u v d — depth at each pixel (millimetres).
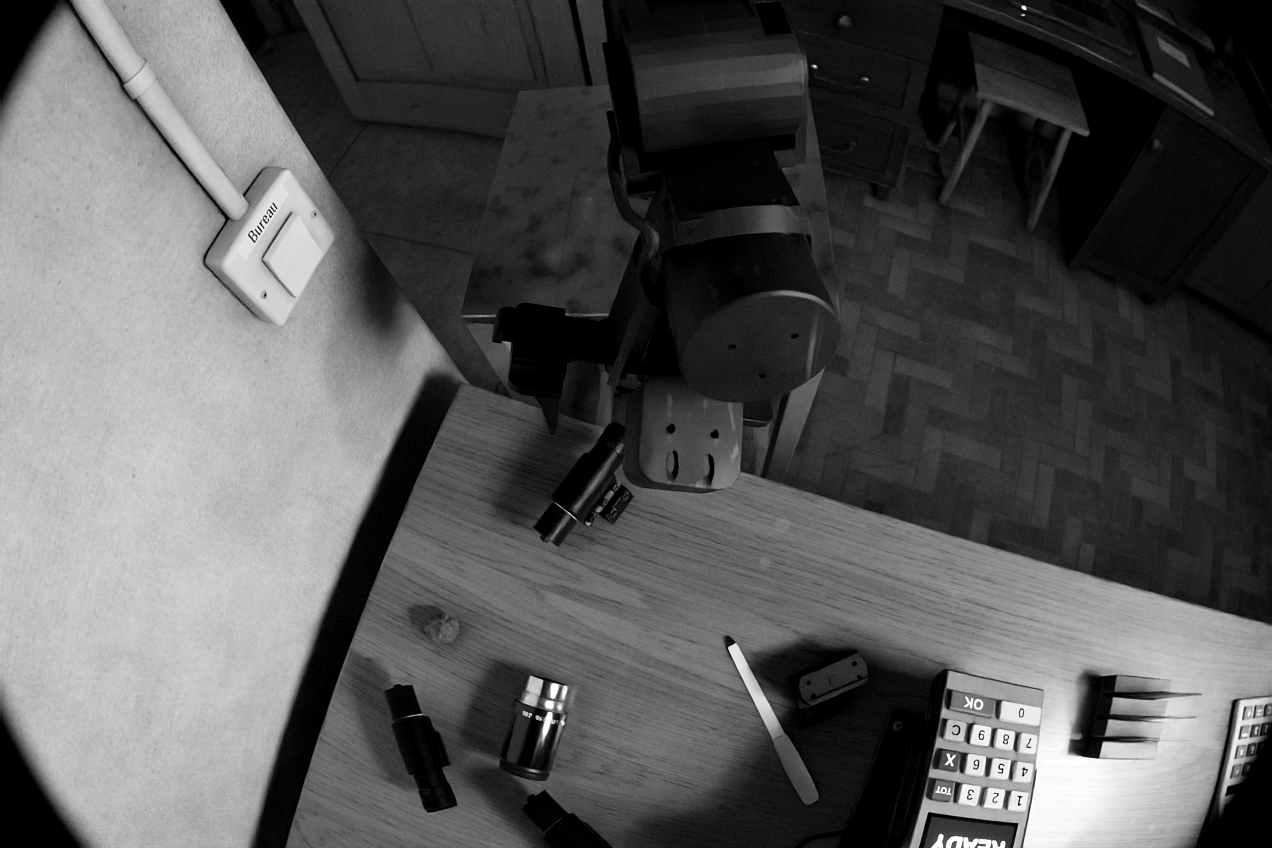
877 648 445
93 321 245
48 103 168
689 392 282
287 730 500
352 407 518
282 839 497
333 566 541
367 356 519
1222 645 382
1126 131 1160
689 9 201
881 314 1582
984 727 336
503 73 1664
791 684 433
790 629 459
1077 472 1361
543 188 684
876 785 399
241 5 2387
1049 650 422
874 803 393
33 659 214
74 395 242
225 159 306
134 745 300
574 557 497
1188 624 401
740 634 462
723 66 201
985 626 439
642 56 199
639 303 297
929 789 315
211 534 377
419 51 1667
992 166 1756
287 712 498
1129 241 1343
